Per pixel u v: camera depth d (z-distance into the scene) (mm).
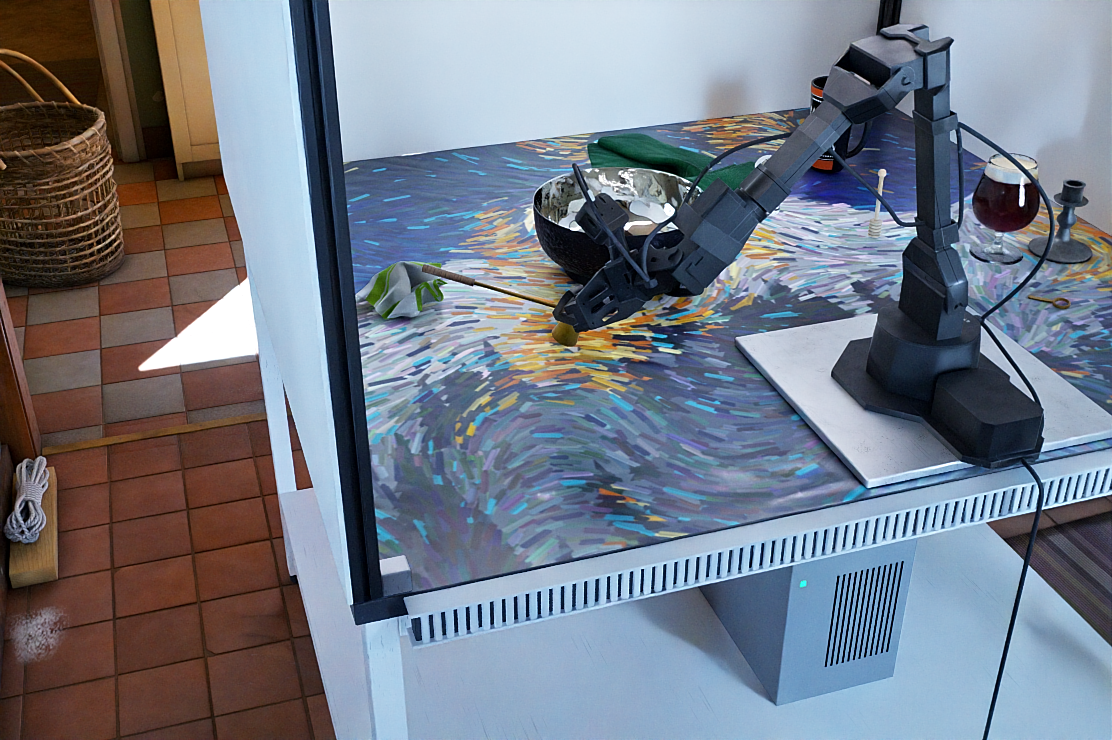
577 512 1403
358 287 1872
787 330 1730
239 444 3105
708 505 1414
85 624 2557
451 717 2026
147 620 2564
